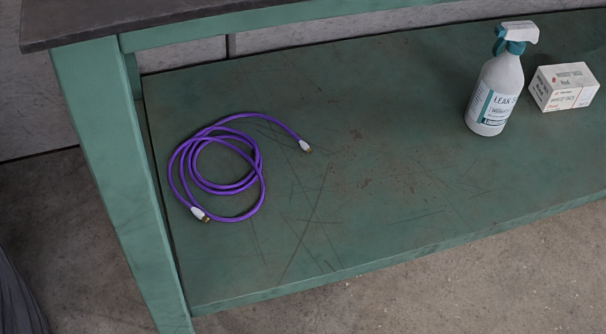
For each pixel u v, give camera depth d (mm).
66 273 1132
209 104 1139
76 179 1274
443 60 1259
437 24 1379
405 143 1108
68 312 1081
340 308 1130
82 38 289
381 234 984
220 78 1183
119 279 1135
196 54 1225
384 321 1117
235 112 1130
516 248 1232
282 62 1221
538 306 1147
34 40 280
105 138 397
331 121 1130
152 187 467
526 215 1023
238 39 1230
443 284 1172
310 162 1068
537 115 1178
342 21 1280
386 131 1123
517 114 1176
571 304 1151
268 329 1095
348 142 1101
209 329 1087
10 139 1232
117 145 407
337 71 1215
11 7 973
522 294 1164
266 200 1013
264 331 1092
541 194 1054
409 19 1337
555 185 1068
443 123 1145
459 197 1039
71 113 368
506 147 1118
